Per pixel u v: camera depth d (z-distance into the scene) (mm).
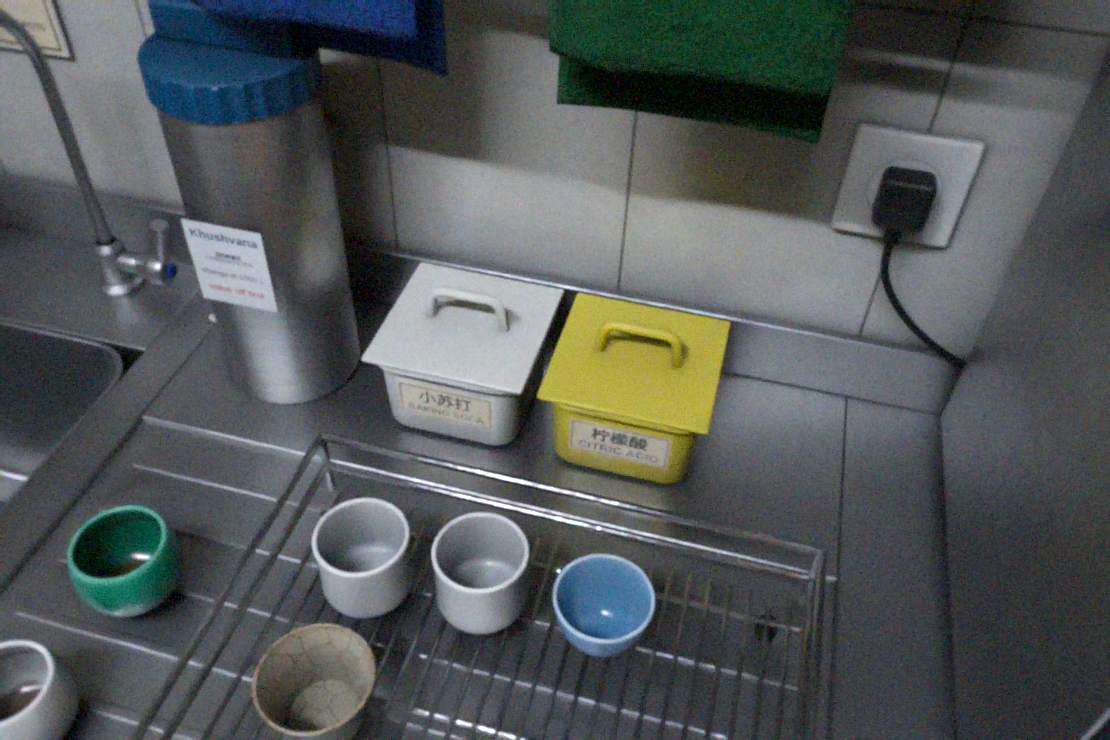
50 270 877
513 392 668
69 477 698
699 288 765
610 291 783
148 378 777
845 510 696
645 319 728
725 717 582
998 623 524
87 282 866
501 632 621
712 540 673
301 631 543
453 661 582
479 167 743
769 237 715
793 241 712
